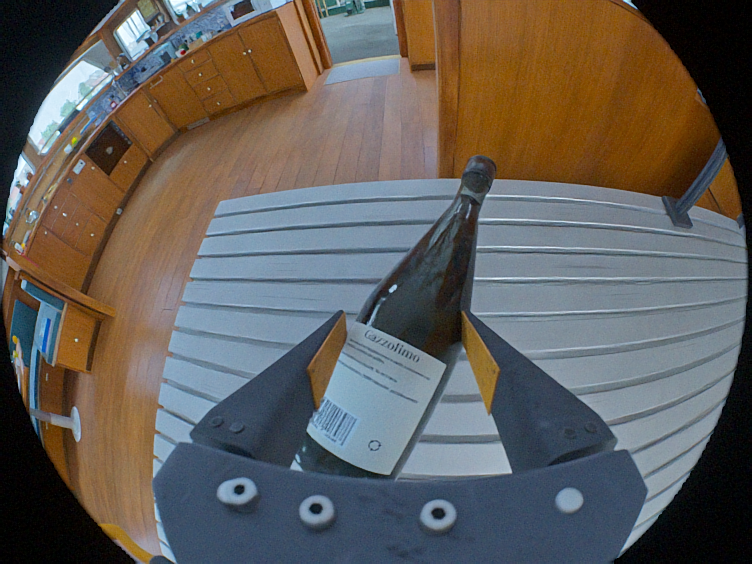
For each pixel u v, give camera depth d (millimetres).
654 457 135
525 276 268
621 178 602
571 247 270
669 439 135
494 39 363
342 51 2635
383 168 1431
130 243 1723
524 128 552
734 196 200
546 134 550
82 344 1163
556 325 237
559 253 282
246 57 1728
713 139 292
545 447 50
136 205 2003
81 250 1541
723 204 269
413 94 1782
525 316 260
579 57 332
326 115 1839
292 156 1659
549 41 328
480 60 415
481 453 200
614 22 207
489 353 102
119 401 1075
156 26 1389
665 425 147
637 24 168
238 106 2276
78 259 1508
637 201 276
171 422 260
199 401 268
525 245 284
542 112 495
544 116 503
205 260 368
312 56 2113
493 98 495
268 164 1678
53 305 938
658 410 167
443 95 507
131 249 1677
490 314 259
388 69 2090
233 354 290
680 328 187
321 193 378
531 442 57
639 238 252
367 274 305
